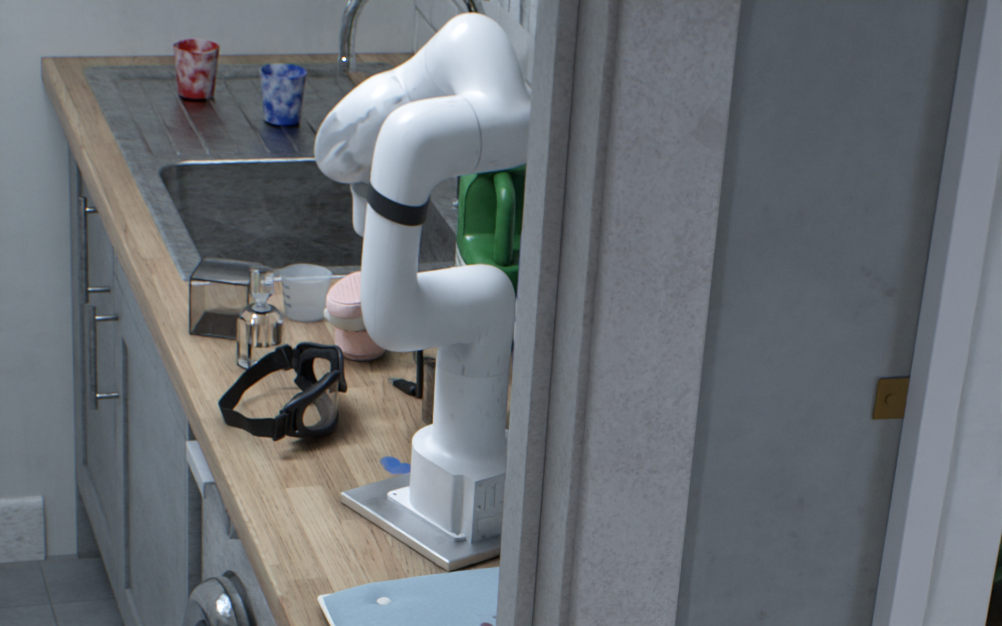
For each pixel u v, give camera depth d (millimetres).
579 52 1408
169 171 3816
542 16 1424
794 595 1585
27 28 4170
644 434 1471
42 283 4386
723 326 1475
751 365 1494
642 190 1399
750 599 1575
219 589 3233
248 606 3256
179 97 4090
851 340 1509
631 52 1361
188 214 3861
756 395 1505
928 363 1508
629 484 1484
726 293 1466
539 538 1557
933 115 1455
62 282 4397
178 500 3530
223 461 2982
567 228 1454
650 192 1400
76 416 4487
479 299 2753
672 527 1509
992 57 1421
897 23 1420
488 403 2817
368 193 2660
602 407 1460
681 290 1434
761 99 1414
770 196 1445
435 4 4239
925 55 1435
